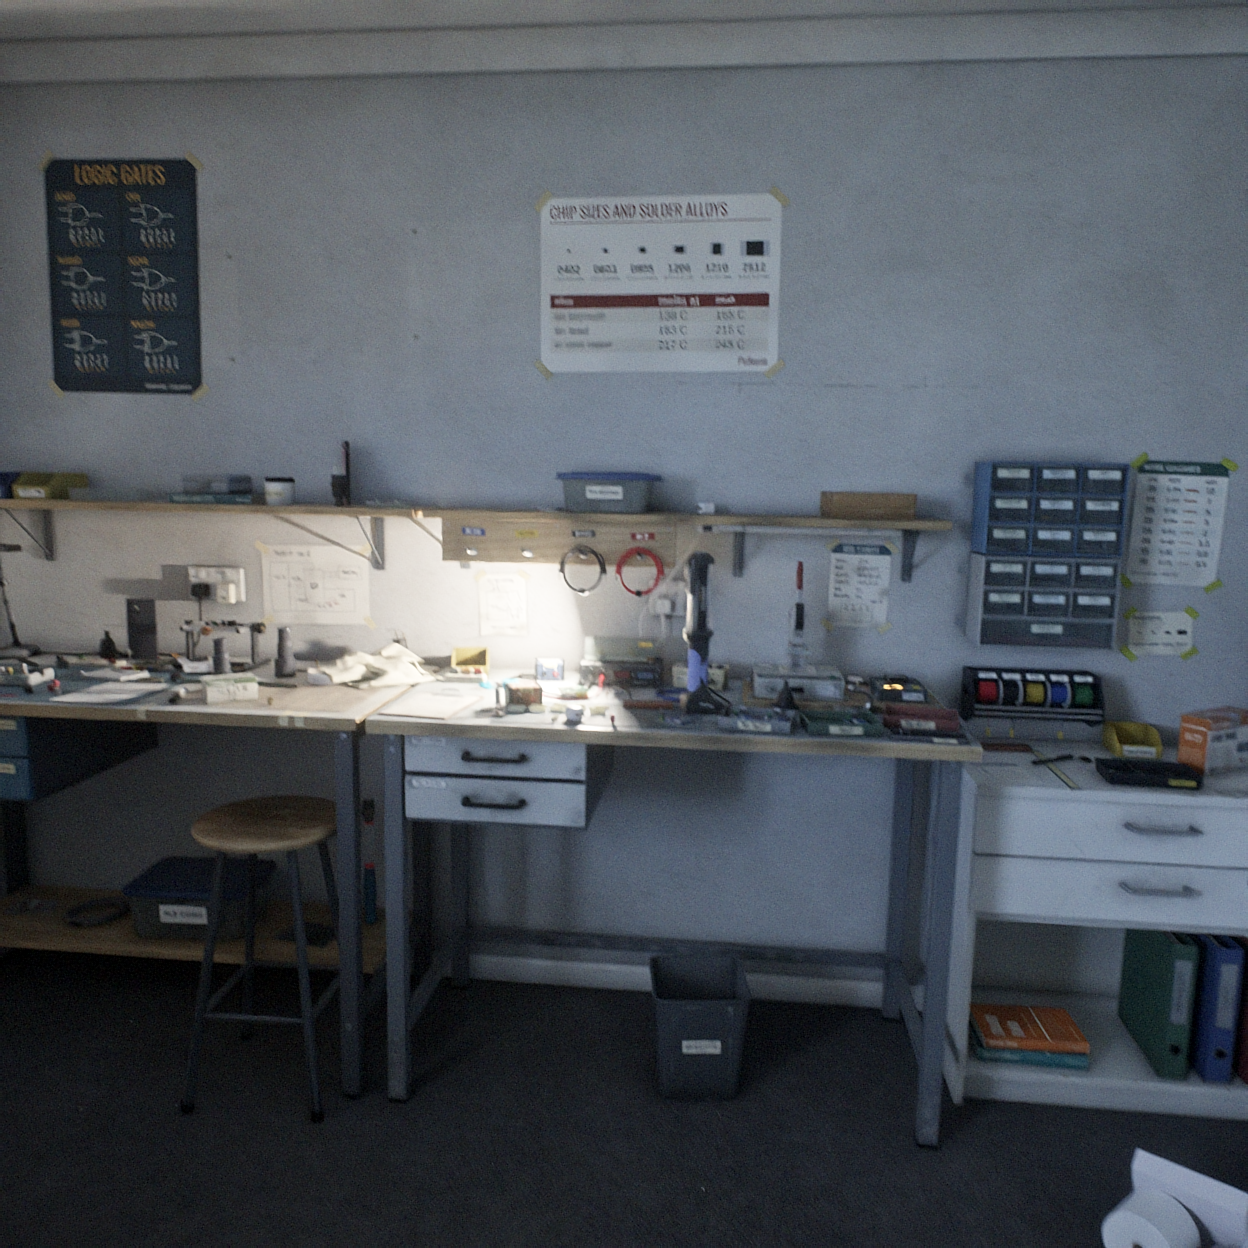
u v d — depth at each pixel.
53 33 2.484
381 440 2.638
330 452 2.658
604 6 2.287
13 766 2.225
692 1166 2.055
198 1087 2.287
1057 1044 2.280
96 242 2.648
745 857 2.686
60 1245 1.815
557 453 2.593
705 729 2.058
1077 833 2.147
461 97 2.498
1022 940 2.609
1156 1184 1.826
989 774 2.229
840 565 2.552
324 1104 2.234
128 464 2.723
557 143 2.488
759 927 2.709
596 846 2.727
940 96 2.379
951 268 2.428
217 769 2.818
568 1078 2.348
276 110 2.551
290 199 2.578
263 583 2.727
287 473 2.678
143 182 2.613
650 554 2.356
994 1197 1.982
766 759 2.643
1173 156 2.342
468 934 2.723
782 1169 2.051
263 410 2.662
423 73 2.498
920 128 2.393
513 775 2.109
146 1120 2.167
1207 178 2.341
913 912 2.657
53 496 2.577
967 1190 2.000
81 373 2.702
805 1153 2.101
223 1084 2.300
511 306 2.554
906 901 2.655
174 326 2.656
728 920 2.715
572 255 2.520
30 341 2.706
